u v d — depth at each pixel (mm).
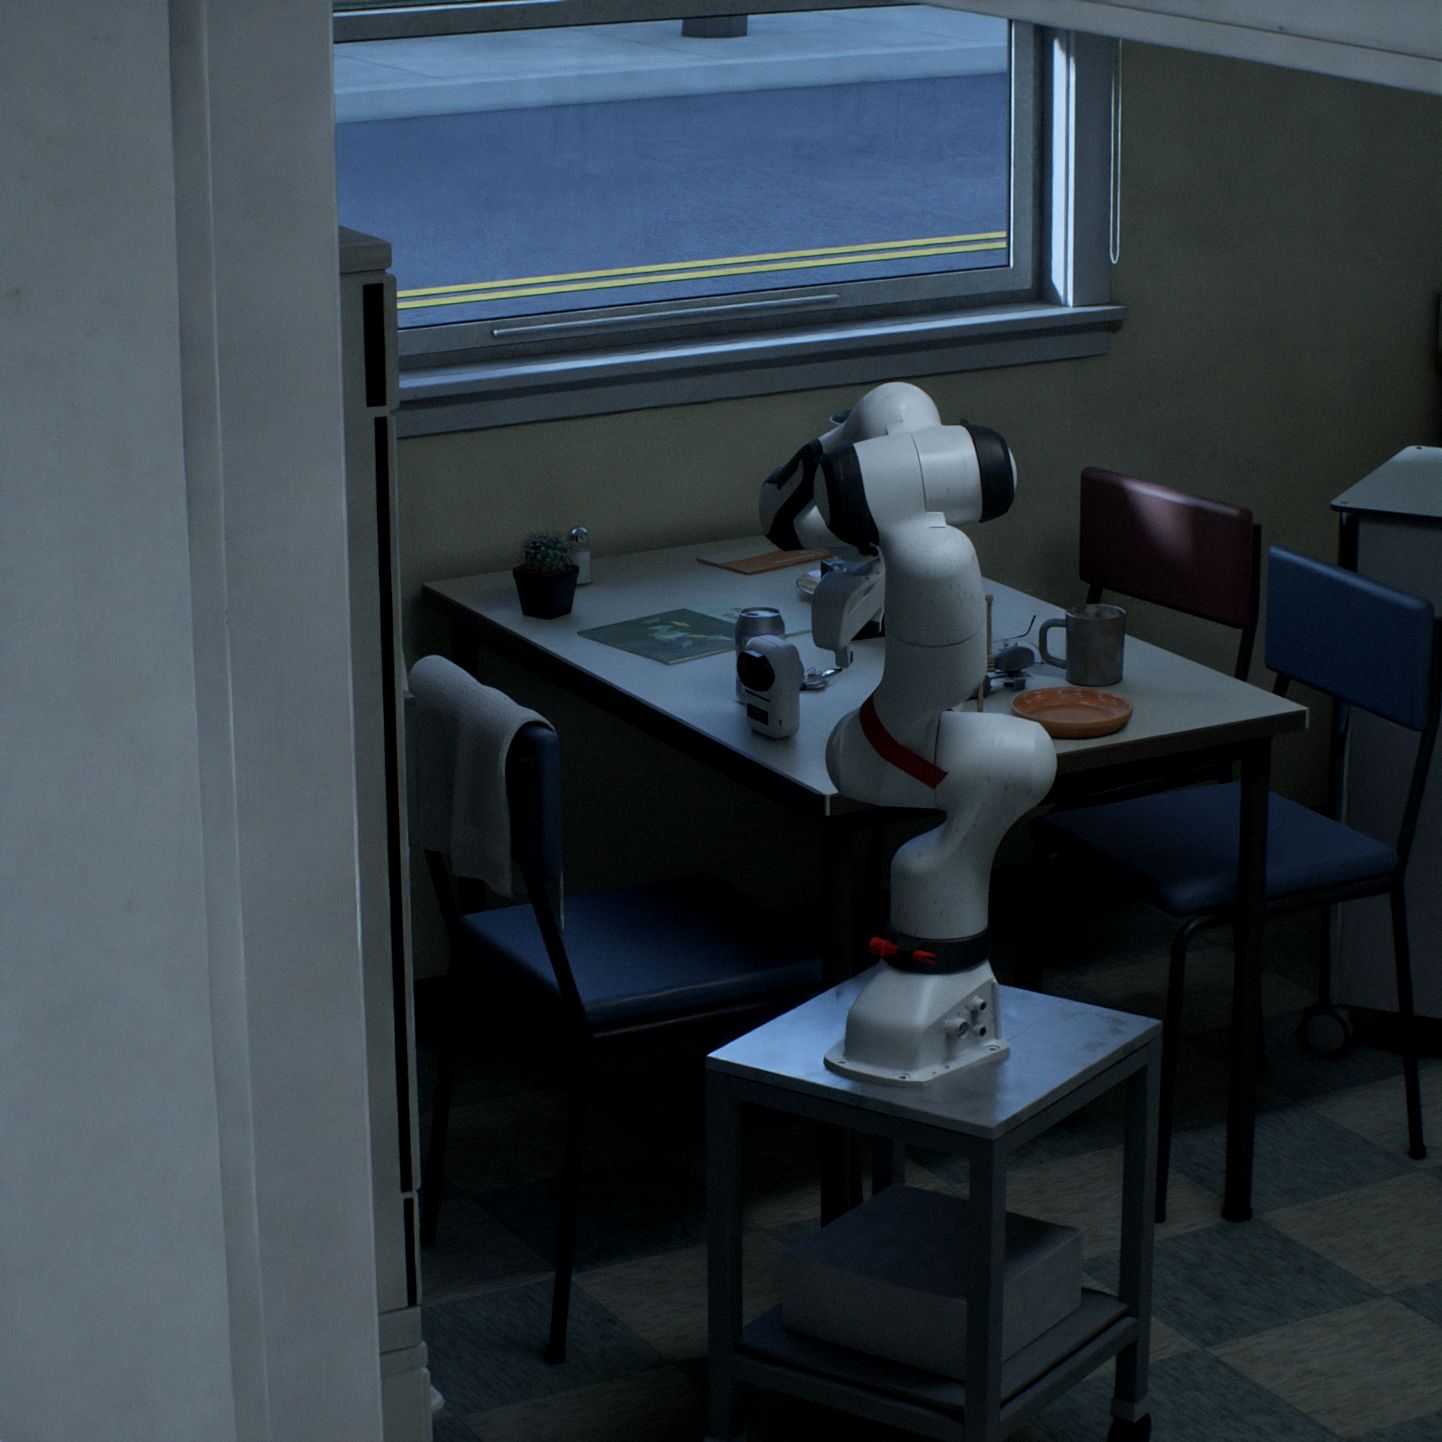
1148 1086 4330
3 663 1214
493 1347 4815
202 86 1205
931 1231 4387
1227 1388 4674
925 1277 4265
